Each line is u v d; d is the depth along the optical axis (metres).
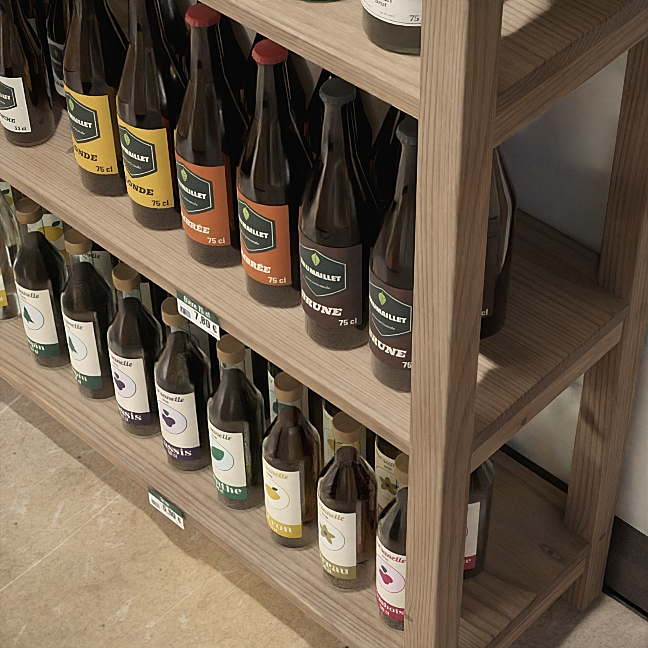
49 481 2.206
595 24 1.319
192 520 1.985
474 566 1.879
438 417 1.469
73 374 2.154
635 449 1.873
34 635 2.027
